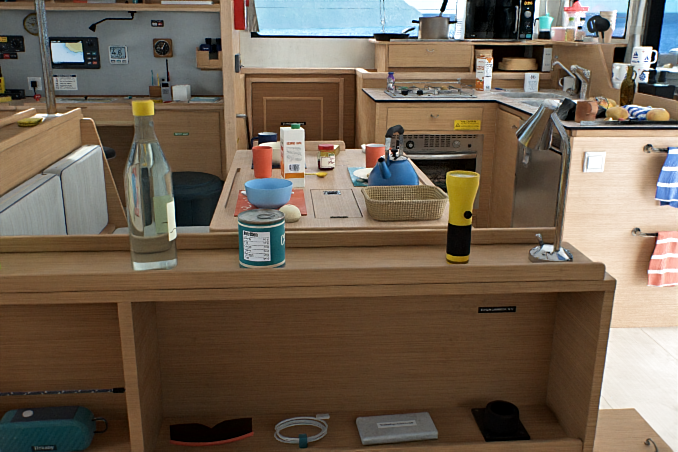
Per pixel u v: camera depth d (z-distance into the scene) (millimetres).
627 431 1415
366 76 4147
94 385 1201
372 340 1220
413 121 3636
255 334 1198
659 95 3218
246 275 989
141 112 981
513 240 1201
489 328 1232
